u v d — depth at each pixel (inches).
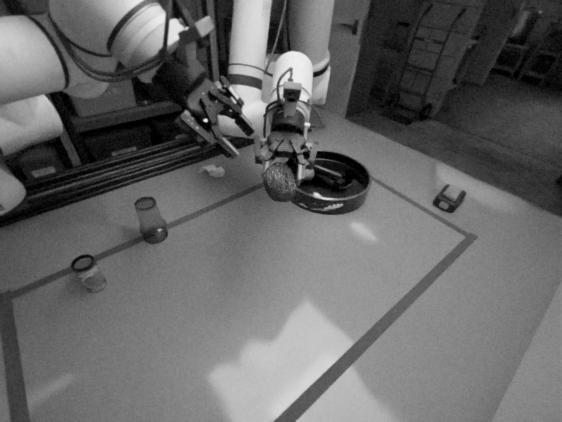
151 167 40.74
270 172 20.14
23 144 31.95
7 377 21.37
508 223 38.16
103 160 41.42
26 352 22.77
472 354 24.61
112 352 23.12
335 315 26.67
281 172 20.47
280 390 21.72
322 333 25.29
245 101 29.80
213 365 22.80
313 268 30.68
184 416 20.16
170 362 22.79
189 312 26.09
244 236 33.69
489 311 27.89
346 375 22.78
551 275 31.77
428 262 32.21
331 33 95.29
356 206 37.96
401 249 33.50
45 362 22.29
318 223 36.10
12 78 14.69
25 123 30.92
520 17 188.11
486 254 33.64
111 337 24.02
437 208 39.77
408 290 29.22
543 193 94.22
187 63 16.03
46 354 22.73
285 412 20.67
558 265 32.96
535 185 97.67
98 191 37.57
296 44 40.36
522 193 93.53
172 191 39.38
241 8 27.90
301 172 21.90
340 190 40.27
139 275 28.80
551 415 15.07
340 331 25.52
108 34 14.70
